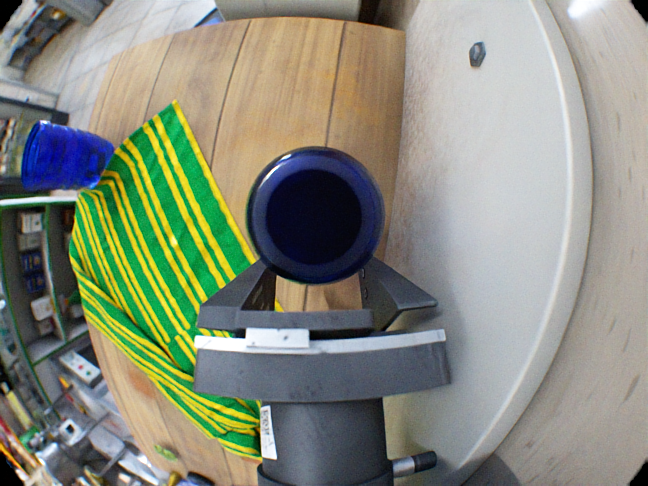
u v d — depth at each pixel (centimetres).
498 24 5.7
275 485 5.4
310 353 8.0
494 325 7.0
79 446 24.4
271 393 7.1
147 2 86.4
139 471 38.5
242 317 8.3
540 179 5.4
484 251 8.5
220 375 7.3
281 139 23.1
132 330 24.6
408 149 20.1
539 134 5.2
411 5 22.9
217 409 24.9
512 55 5.6
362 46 21.4
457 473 5.7
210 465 31.0
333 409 7.1
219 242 24.4
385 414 15.1
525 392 5.0
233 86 22.1
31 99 57.5
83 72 93.7
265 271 14.0
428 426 9.1
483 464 5.9
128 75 21.0
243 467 30.6
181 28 95.4
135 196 23.6
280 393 7.1
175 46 20.8
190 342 26.0
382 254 24.7
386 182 23.7
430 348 8.1
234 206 24.0
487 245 8.3
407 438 10.6
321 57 21.7
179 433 29.5
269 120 22.7
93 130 22.1
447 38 11.0
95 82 97.2
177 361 25.7
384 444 7.3
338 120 22.8
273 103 22.5
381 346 8.2
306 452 6.1
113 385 28.4
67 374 44.9
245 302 9.6
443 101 12.8
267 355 7.9
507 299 6.6
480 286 8.4
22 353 27.9
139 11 87.7
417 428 10.0
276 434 6.9
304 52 21.5
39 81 83.7
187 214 23.9
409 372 7.6
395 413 13.5
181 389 25.6
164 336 26.1
